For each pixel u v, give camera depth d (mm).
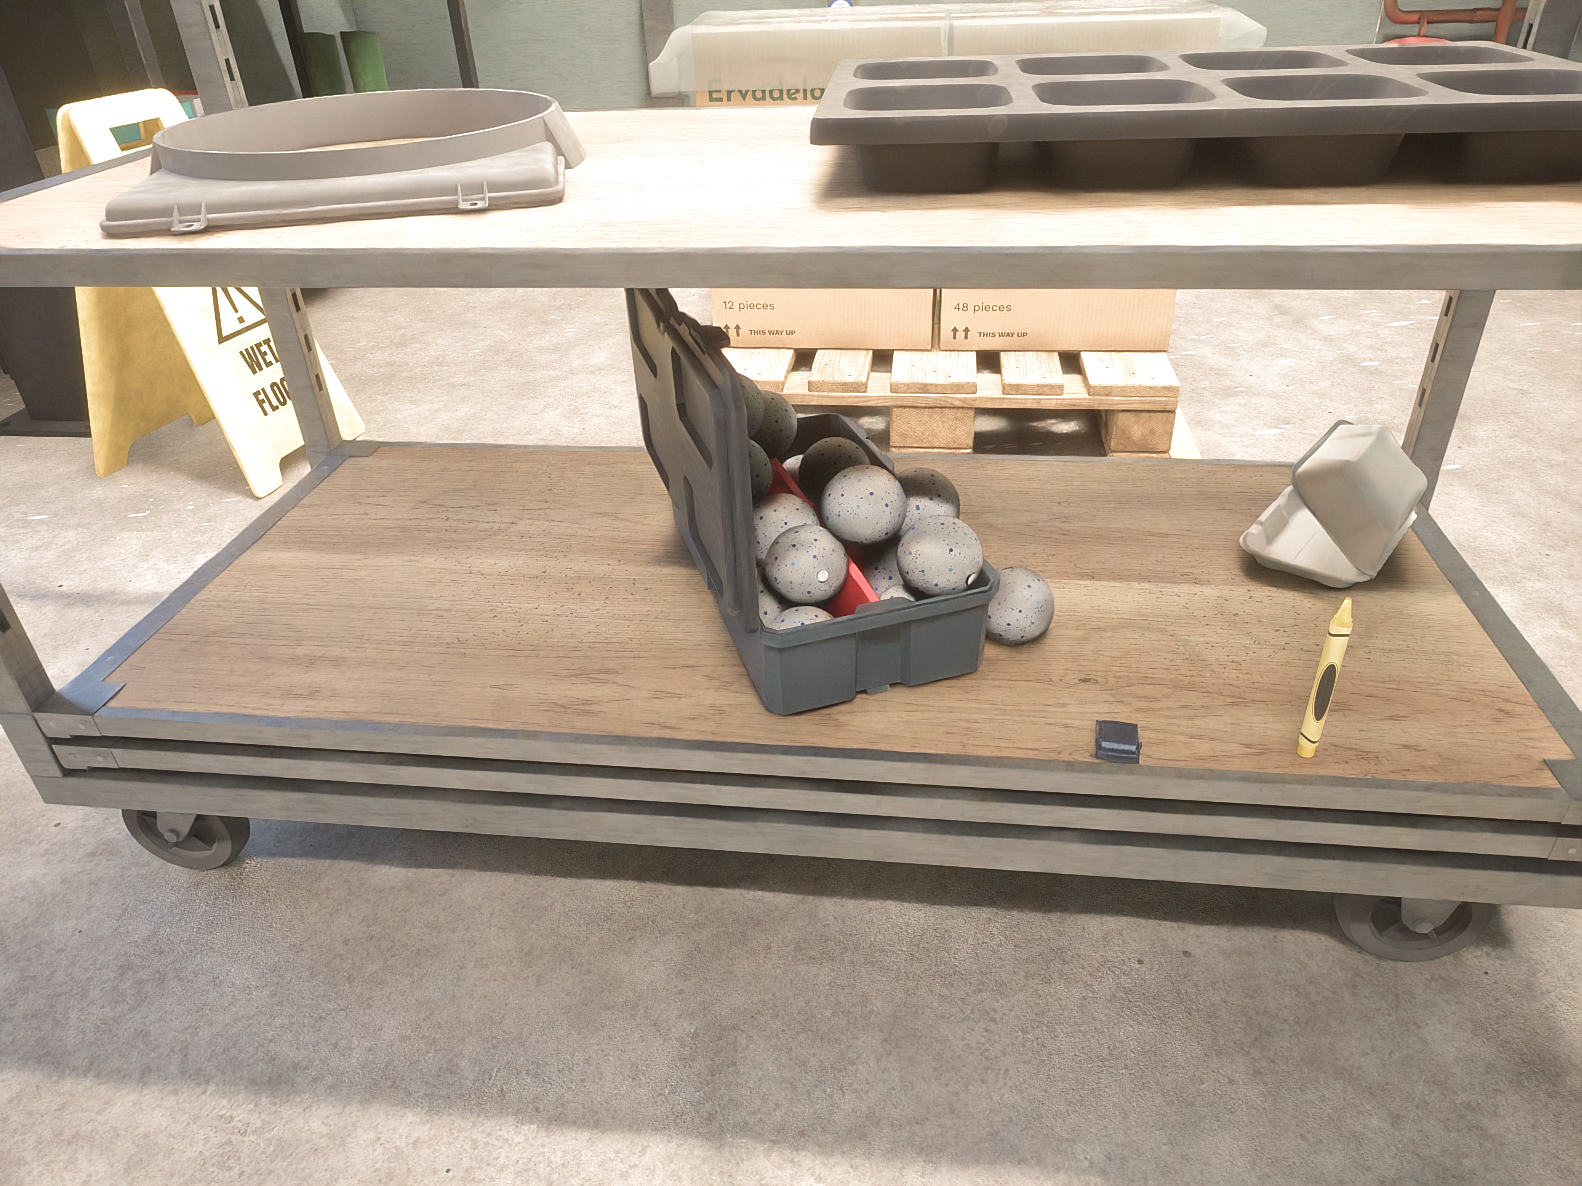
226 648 1000
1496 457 1815
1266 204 692
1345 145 708
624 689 925
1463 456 1822
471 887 1088
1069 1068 896
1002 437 1953
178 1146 867
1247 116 673
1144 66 907
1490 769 804
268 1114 887
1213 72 811
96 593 1603
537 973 996
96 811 1203
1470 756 816
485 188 749
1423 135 760
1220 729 853
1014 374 1822
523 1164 844
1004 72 853
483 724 892
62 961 1028
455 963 1009
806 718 883
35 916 1076
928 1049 916
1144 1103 868
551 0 3922
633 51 3979
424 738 884
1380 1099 864
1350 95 780
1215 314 2479
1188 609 997
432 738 883
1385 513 979
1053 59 925
